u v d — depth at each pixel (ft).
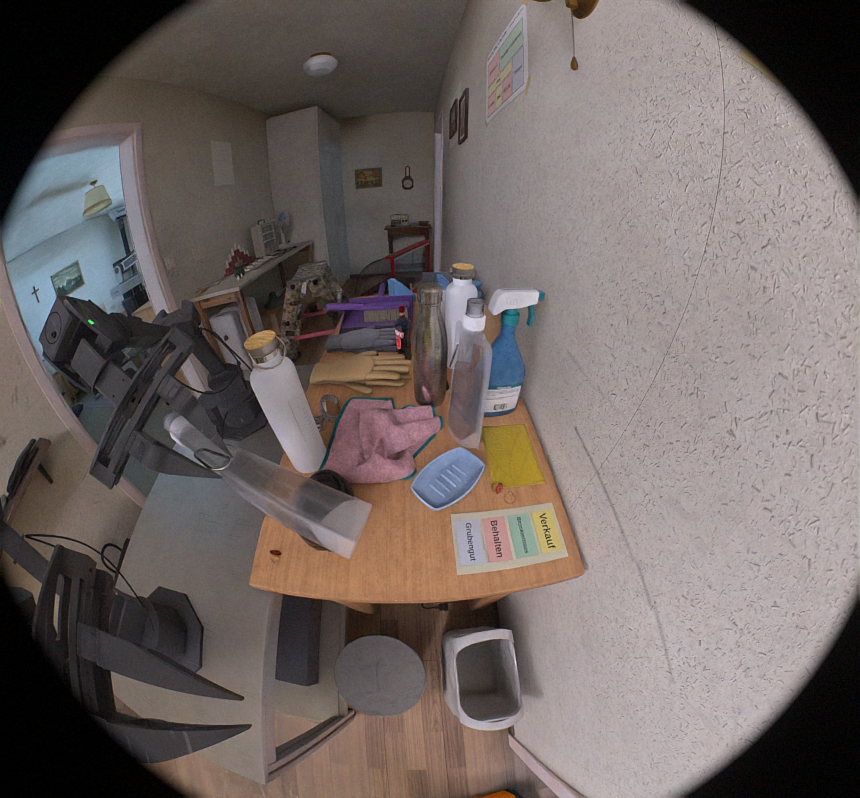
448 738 1.513
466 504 1.419
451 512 1.383
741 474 0.406
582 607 1.086
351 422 1.836
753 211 0.255
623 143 0.610
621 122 0.560
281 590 0.999
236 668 0.778
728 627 0.284
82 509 1.493
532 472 1.553
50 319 0.204
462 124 3.085
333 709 1.491
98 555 1.531
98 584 0.168
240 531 1.458
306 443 1.395
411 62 3.412
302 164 6.346
